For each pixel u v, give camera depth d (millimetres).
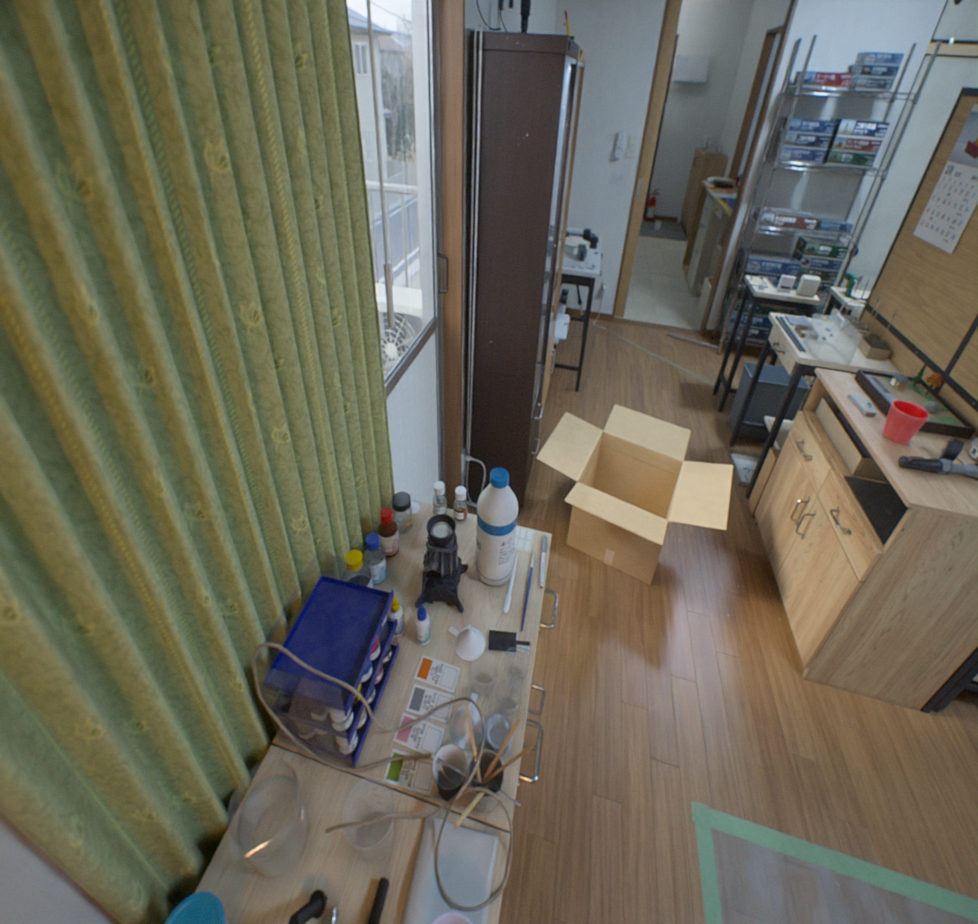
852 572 1567
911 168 3300
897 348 2119
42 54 358
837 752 1601
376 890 641
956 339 1795
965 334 1753
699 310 4516
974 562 1392
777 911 1285
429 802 724
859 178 3382
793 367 2220
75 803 491
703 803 1469
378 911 611
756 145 3438
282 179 634
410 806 716
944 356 1842
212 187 542
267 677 671
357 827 687
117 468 488
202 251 528
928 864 1379
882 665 1664
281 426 713
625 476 2411
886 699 1735
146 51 437
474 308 1915
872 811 1474
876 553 1465
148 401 509
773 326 2507
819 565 1762
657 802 1465
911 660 1621
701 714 1676
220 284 547
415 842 683
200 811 675
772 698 1732
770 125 3370
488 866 662
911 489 1401
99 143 395
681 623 1954
